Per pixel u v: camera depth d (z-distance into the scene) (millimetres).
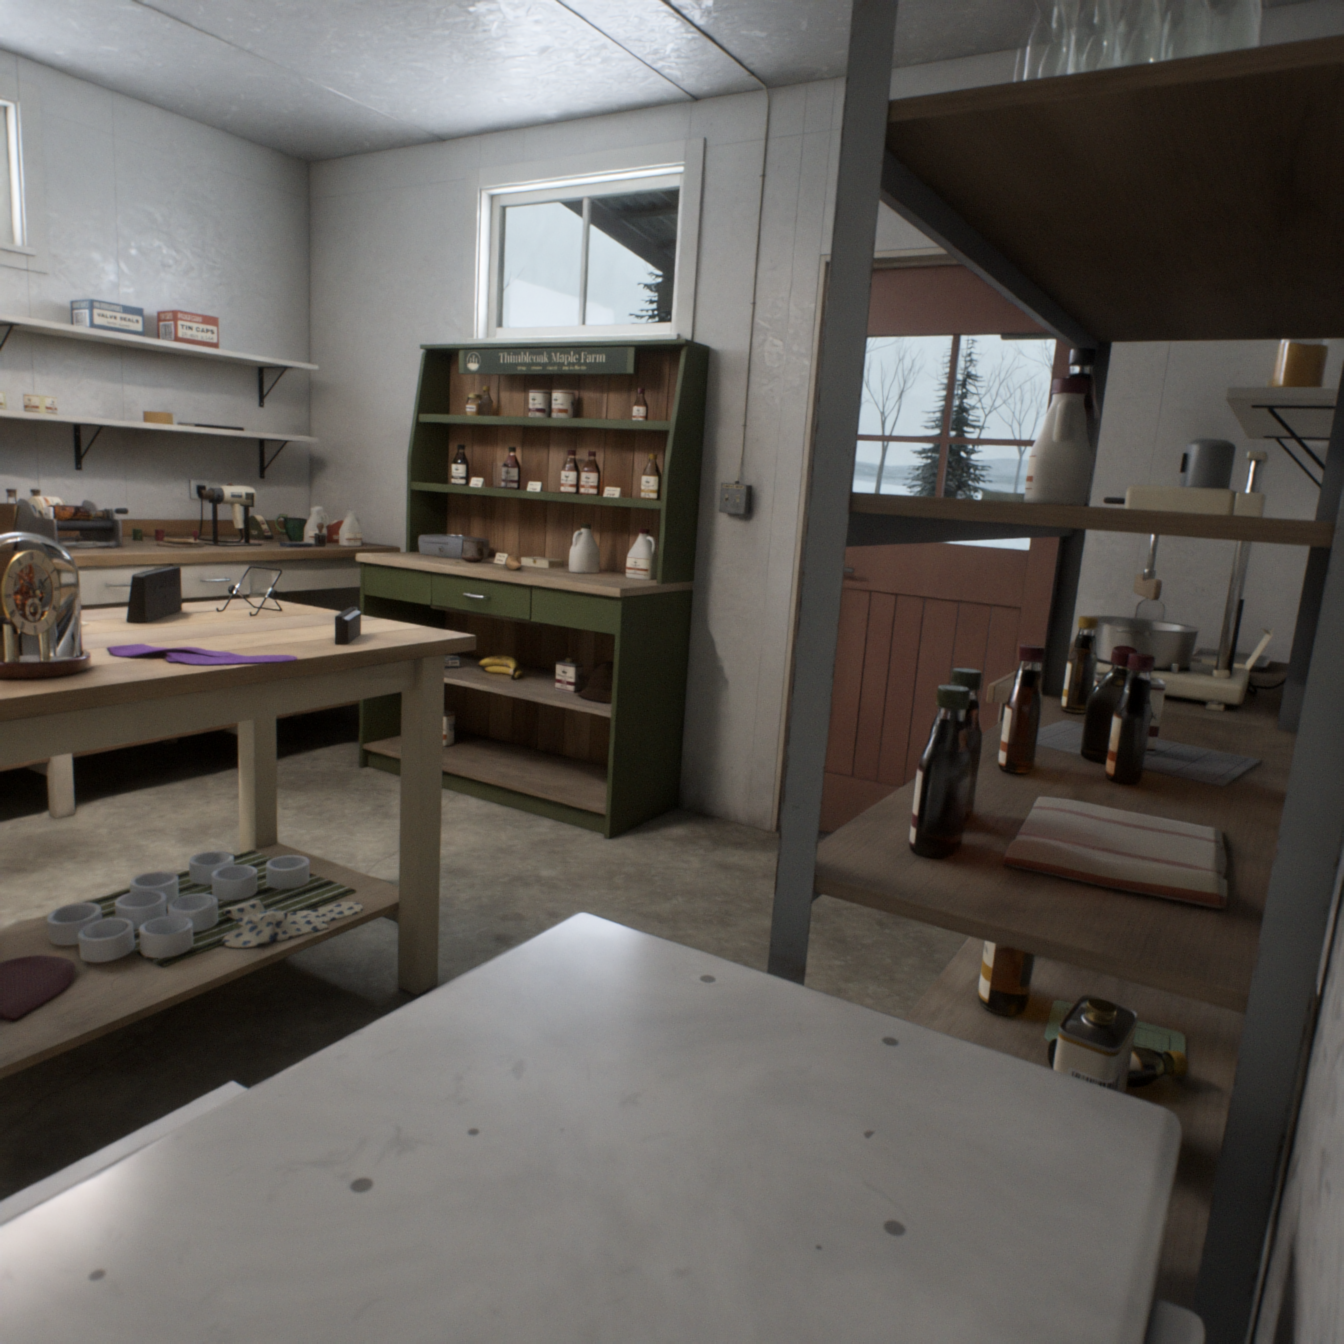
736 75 3327
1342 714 713
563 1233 549
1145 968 808
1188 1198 1106
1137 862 1030
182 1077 2053
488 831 3573
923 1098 694
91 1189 558
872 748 3640
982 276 1219
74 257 3820
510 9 2960
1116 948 836
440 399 4276
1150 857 1046
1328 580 708
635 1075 699
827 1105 679
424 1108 648
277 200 4503
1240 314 1511
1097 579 3063
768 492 3603
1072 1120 680
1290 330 1610
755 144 3465
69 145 3746
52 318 3787
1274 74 696
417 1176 585
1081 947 834
